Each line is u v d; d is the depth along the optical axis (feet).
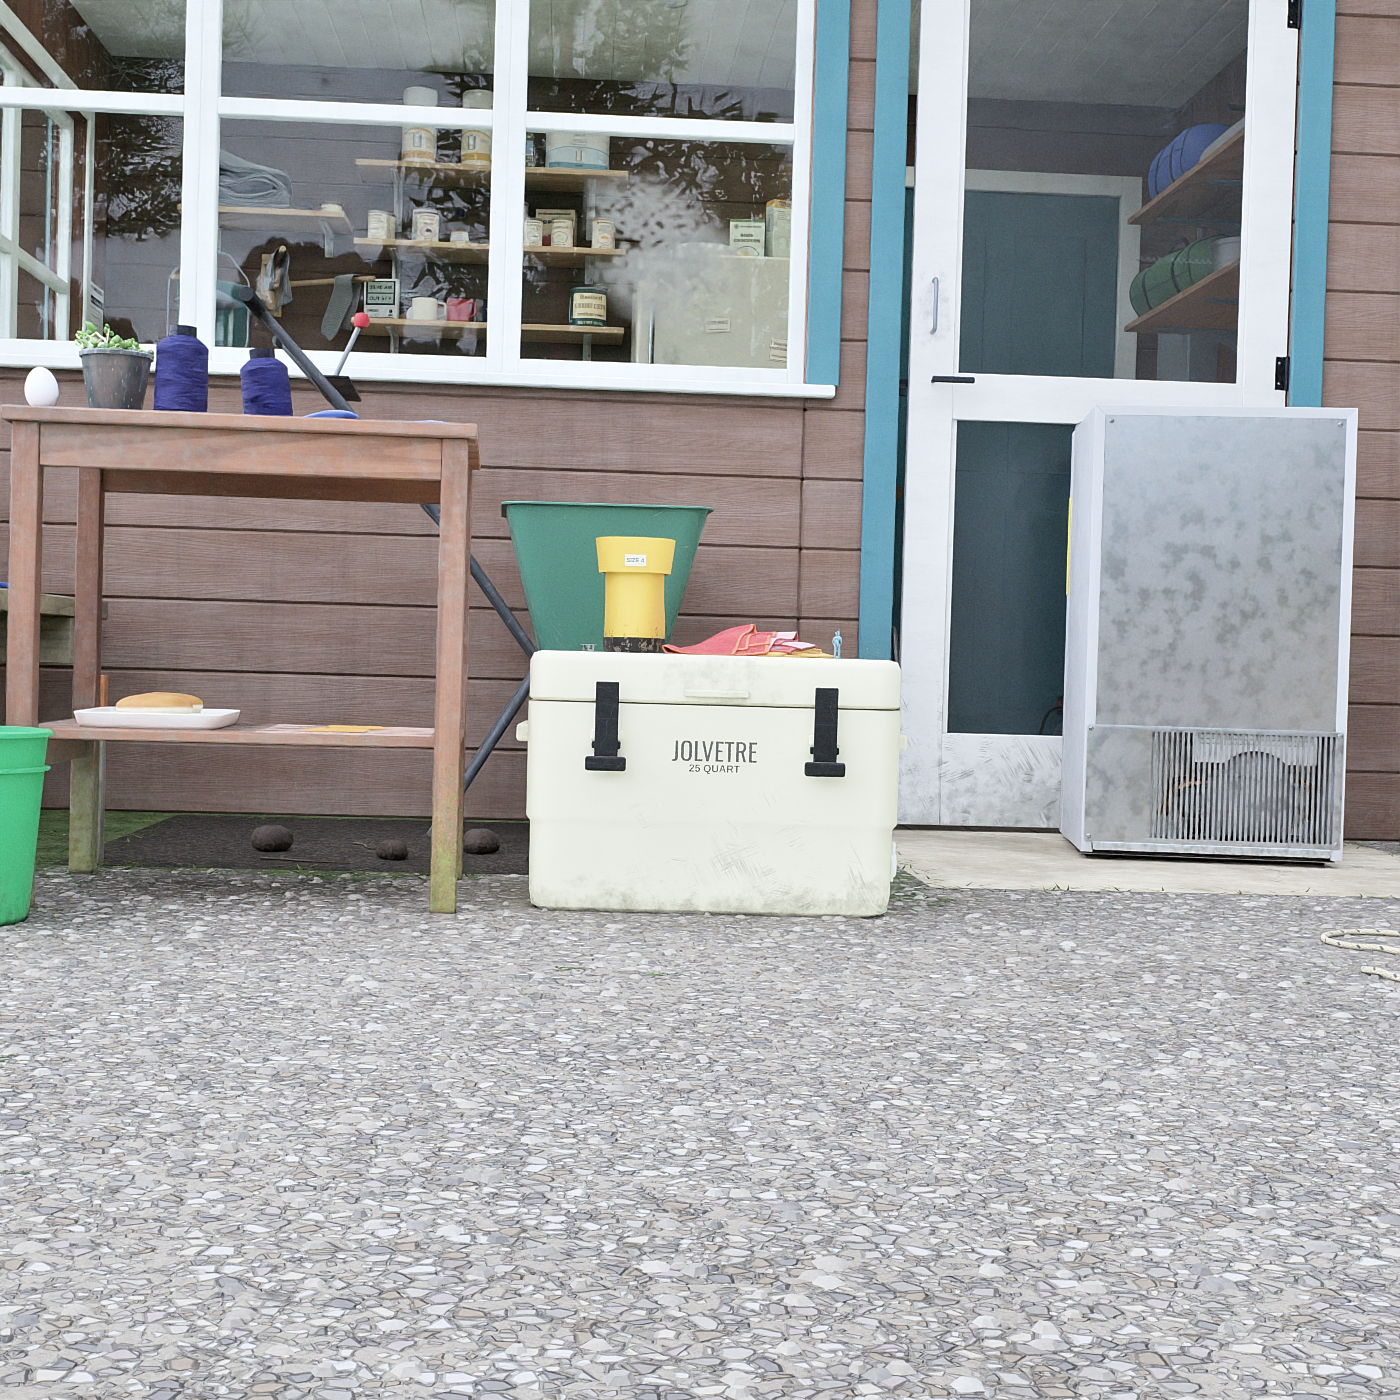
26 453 8.457
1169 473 11.992
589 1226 3.950
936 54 13.818
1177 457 11.986
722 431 13.755
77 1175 4.220
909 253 22.458
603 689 8.746
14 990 6.447
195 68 13.575
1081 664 12.378
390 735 8.876
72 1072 5.217
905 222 22.447
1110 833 12.055
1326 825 12.095
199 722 8.844
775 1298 3.534
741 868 8.882
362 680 13.627
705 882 8.879
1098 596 12.045
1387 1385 3.186
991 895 10.000
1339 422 11.889
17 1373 3.065
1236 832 12.084
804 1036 6.044
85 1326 3.285
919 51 13.832
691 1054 5.716
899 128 13.739
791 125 13.856
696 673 8.839
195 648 13.547
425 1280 3.579
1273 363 14.026
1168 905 9.787
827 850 8.892
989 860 11.851
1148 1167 4.555
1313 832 12.451
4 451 13.452
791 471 13.794
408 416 13.609
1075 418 13.939
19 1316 3.304
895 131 13.738
